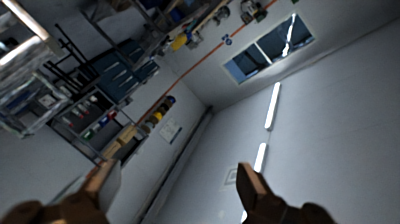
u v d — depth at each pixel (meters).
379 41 3.298
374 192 1.753
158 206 4.137
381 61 2.914
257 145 3.475
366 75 2.911
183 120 5.454
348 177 2.002
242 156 3.539
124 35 4.274
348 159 2.143
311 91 3.569
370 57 3.151
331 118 2.753
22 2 1.590
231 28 4.568
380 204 1.660
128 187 3.896
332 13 3.722
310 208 0.102
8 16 0.839
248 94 5.438
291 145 2.897
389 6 3.381
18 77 0.797
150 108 4.906
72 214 0.089
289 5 3.897
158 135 4.769
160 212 4.059
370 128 2.237
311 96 3.457
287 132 3.178
